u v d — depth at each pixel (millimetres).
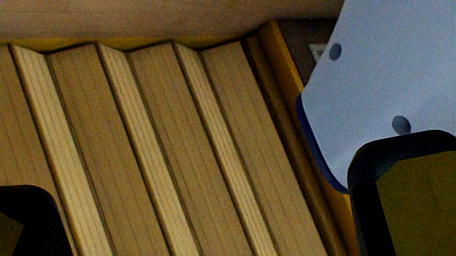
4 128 2161
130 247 2196
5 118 2168
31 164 2141
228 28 2558
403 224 123
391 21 336
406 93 333
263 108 2548
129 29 2388
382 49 338
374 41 340
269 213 2451
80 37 2341
